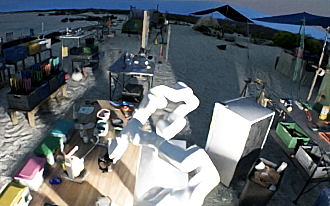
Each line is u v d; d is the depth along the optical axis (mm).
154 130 3071
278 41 21042
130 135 943
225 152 2068
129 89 3888
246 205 1669
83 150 1362
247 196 1635
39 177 1026
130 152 1413
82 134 1471
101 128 1648
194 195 711
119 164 1286
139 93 3756
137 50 8684
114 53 7766
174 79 5434
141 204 860
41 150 1156
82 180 1097
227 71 6893
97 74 5232
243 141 1854
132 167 1276
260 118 1851
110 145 1055
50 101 3550
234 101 2172
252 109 2023
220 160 2144
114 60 6742
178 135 3010
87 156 1312
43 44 5241
